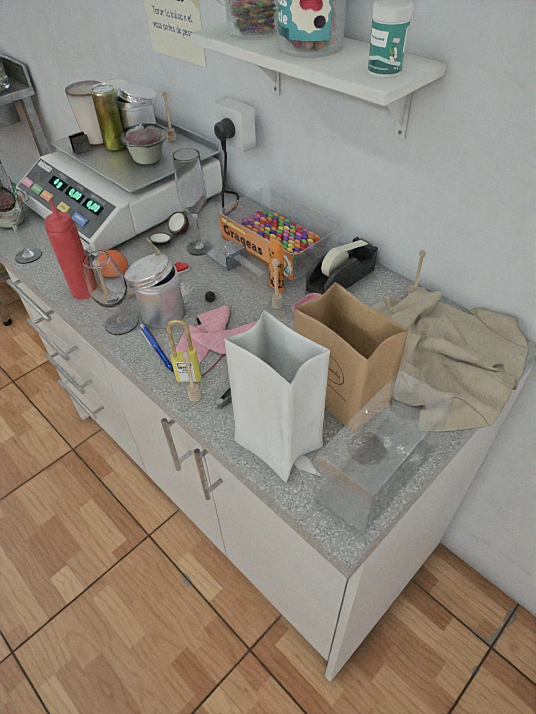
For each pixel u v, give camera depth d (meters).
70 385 1.671
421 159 0.889
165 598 1.458
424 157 0.882
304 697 1.289
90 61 1.476
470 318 0.967
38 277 1.092
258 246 1.074
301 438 0.723
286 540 0.923
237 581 1.484
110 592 1.473
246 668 1.335
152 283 0.900
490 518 1.302
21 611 1.445
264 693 1.297
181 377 0.874
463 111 0.792
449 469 0.851
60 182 1.199
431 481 0.774
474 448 0.951
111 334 0.969
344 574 0.689
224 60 1.095
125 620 1.421
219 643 1.376
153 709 1.280
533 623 1.389
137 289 0.907
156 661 1.352
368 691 1.294
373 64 0.731
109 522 1.617
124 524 1.611
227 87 1.133
